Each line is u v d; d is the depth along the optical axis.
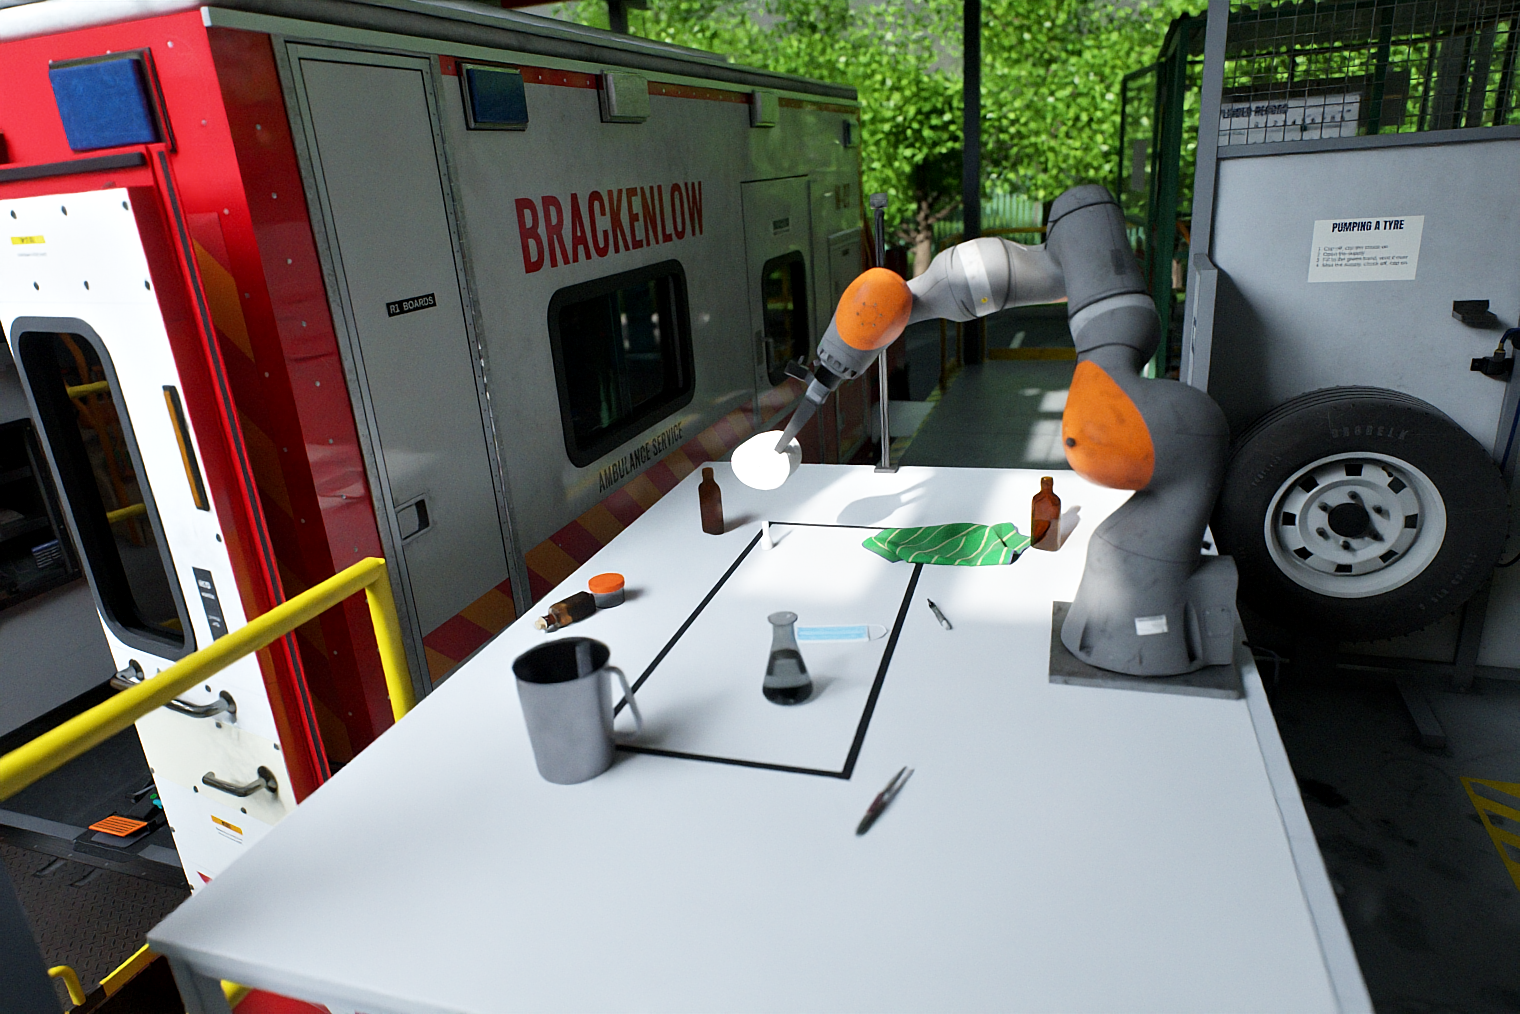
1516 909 2.112
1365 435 2.513
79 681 3.135
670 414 3.145
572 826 1.274
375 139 1.855
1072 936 1.037
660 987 1.011
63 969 2.061
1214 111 2.638
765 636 1.749
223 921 1.152
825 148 4.648
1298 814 1.200
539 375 2.426
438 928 1.116
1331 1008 0.930
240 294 1.663
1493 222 2.533
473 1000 1.013
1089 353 1.514
